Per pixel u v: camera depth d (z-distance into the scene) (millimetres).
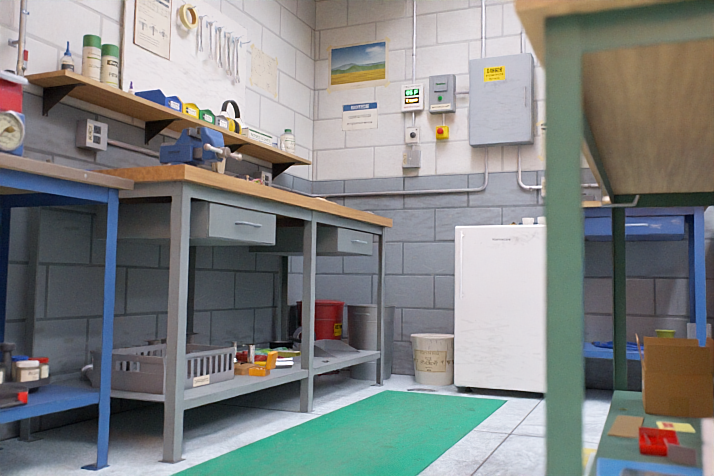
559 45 735
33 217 2302
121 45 2774
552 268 722
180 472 1893
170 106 2745
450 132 4001
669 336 3314
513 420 2725
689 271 3407
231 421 2615
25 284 2333
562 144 726
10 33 2288
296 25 4173
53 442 2236
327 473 1907
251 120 3685
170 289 2053
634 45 708
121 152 2767
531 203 3785
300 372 2753
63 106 2494
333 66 4338
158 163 2977
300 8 4226
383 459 2068
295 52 4159
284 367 2841
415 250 4036
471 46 3986
